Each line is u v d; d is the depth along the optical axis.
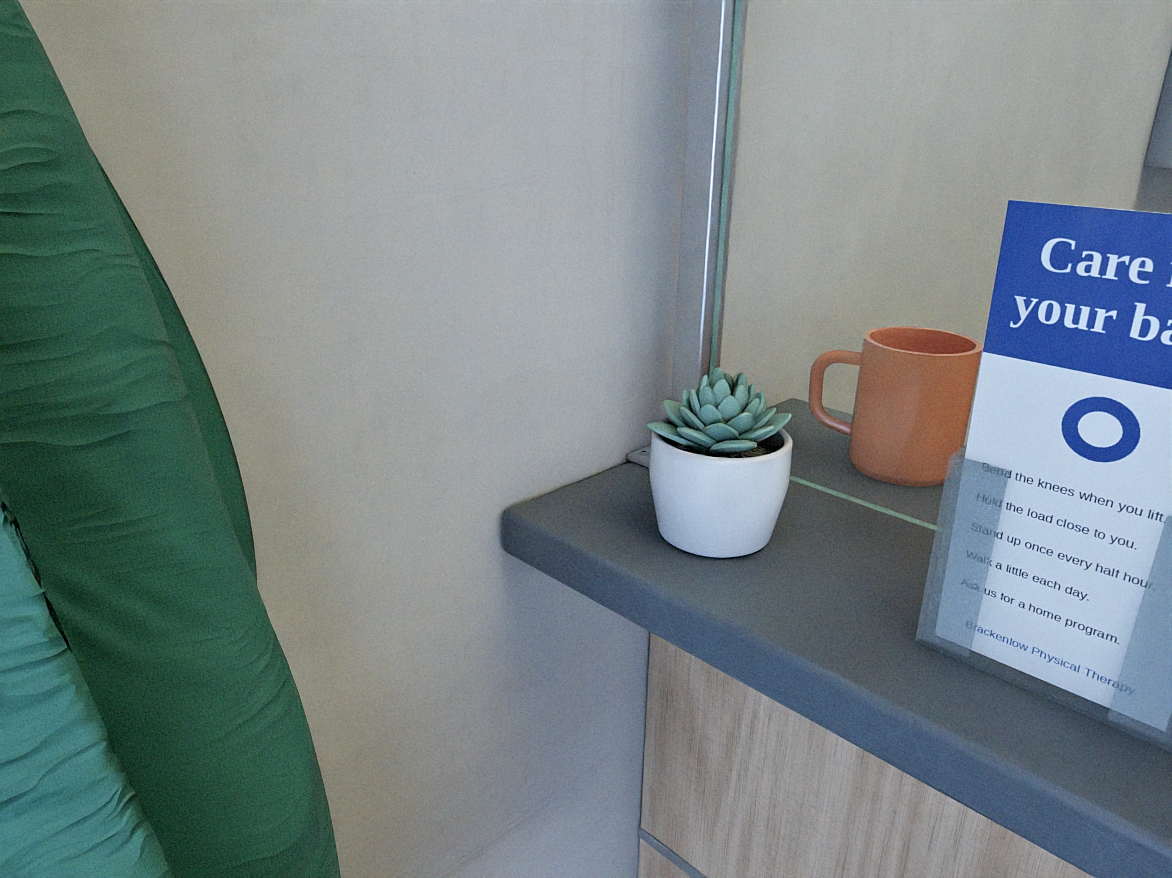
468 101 0.460
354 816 0.545
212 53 0.365
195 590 0.299
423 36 0.432
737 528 0.490
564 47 0.496
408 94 0.435
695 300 0.587
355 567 0.492
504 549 0.568
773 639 0.429
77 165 0.256
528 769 0.661
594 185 0.542
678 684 0.715
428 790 0.587
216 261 0.390
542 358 0.551
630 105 0.545
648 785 0.778
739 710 0.672
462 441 0.523
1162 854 0.315
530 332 0.538
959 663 0.414
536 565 0.546
